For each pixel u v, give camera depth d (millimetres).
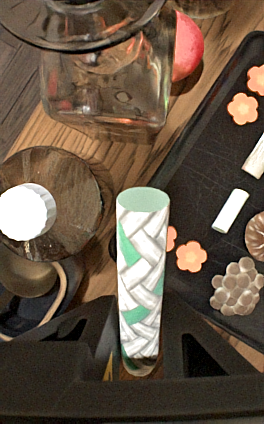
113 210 457
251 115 430
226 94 434
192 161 443
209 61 436
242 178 444
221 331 470
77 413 65
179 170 444
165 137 447
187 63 379
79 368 73
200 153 442
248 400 64
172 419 64
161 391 67
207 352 102
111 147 449
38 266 453
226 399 64
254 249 430
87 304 116
